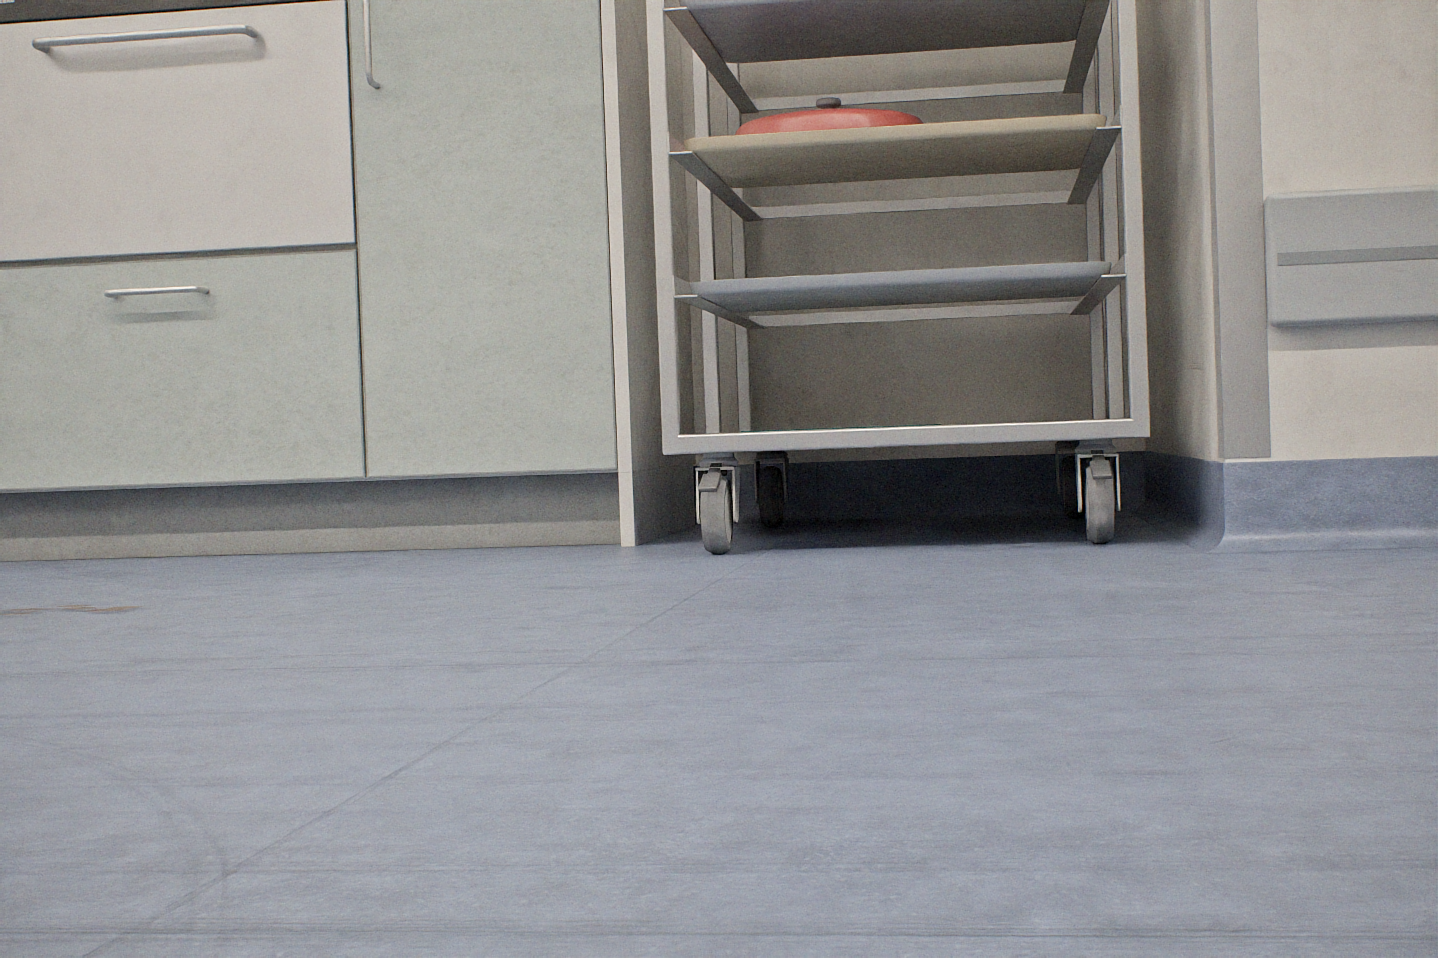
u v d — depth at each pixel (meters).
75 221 2.695
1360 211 2.030
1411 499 2.050
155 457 2.690
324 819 0.757
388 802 0.788
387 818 0.754
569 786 0.810
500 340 2.612
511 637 1.438
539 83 2.596
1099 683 1.068
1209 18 2.076
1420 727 0.880
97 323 2.697
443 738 0.955
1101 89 2.597
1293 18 2.059
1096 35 2.548
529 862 0.666
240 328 2.667
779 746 0.893
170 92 2.670
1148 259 2.907
